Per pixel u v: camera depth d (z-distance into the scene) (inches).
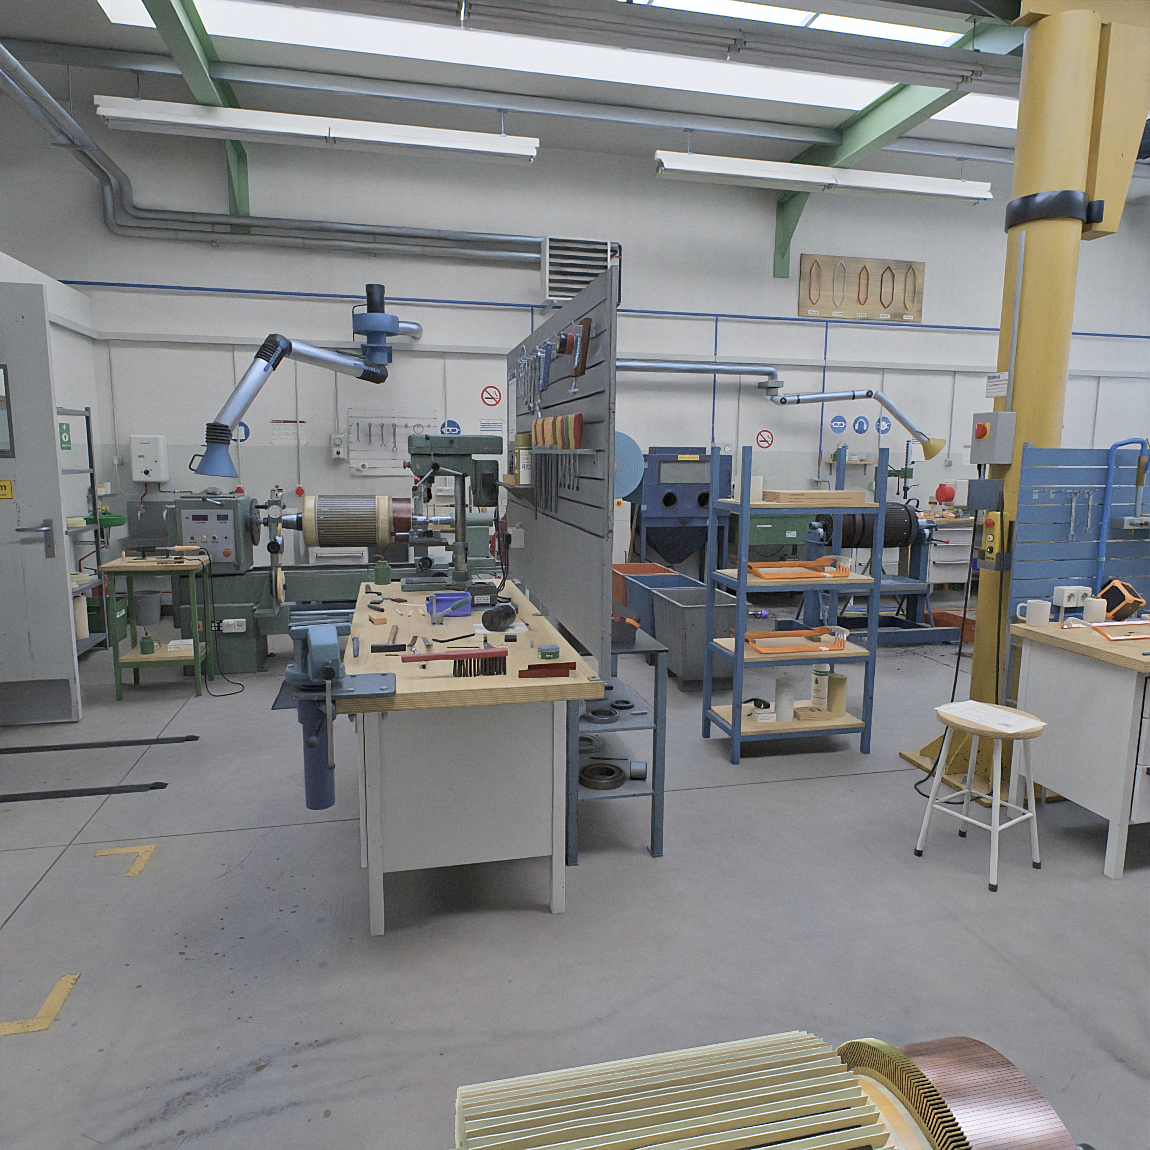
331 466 283.90
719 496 291.38
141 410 267.76
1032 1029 81.09
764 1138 31.48
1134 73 128.80
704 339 307.91
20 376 157.41
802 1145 31.46
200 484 275.11
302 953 92.24
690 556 319.39
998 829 107.08
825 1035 79.97
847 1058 39.97
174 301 265.33
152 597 262.48
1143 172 294.45
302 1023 80.96
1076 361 346.66
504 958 91.67
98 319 261.13
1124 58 128.02
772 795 136.27
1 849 115.48
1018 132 130.66
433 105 251.27
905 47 185.60
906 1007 84.15
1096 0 128.31
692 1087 33.64
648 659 219.82
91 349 260.53
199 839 118.99
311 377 278.20
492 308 288.55
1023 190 129.59
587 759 125.57
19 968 89.10
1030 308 130.11
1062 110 124.89
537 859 114.07
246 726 167.88
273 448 278.73
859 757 153.83
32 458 159.90
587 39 175.14
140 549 190.17
